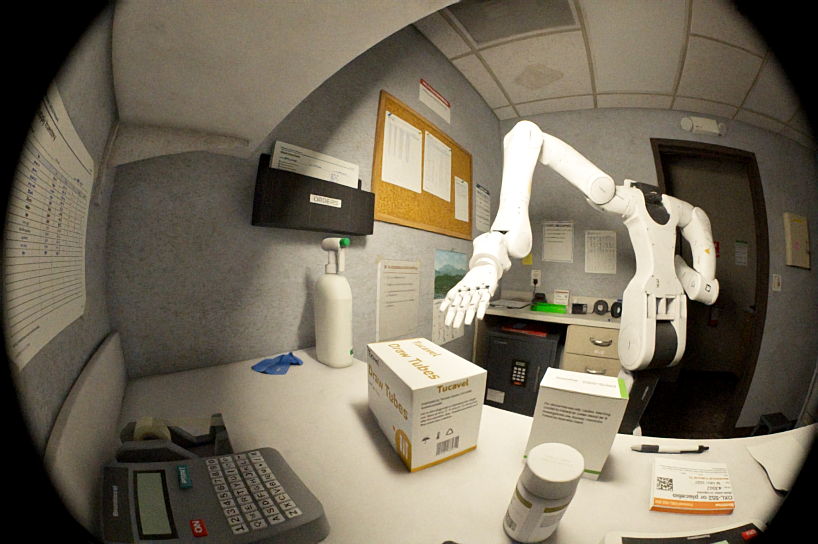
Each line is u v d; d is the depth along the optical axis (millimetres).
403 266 934
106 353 162
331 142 636
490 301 1669
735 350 1288
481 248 567
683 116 849
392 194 847
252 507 112
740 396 645
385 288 866
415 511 175
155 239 312
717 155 758
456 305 477
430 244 1065
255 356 513
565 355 1141
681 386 1600
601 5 435
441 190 1090
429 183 1013
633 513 115
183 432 171
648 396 574
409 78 865
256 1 91
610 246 1345
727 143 646
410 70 863
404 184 890
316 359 550
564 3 552
